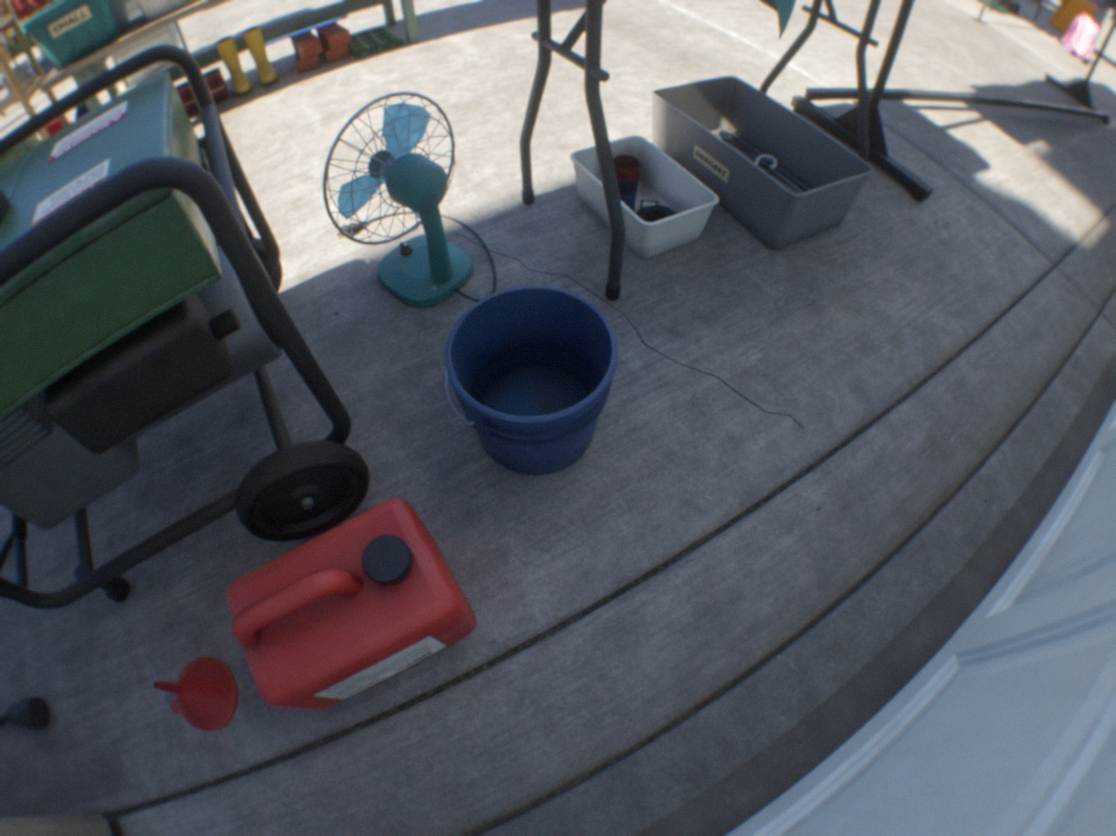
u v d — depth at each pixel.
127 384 0.471
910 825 0.302
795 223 1.031
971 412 0.873
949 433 0.850
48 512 0.574
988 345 0.963
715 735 0.617
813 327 0.982
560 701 0.650
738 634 0.690
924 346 0.959
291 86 1.648
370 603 0.559
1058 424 0.851
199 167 0.361
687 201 1.105
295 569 0.578
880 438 0.849
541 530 0.780
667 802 0.573
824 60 1.752
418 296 0.999
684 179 1.084
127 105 0.490
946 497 0.795
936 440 0.843
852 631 0.680
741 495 0.803
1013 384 0.907
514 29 1.828
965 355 0.952
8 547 0.723
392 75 1.620
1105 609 0.336
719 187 1.140
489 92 1.504
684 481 0.818
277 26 1.653
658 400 0.897
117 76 0.509
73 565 0.723
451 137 0.918
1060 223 1.252
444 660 0.680
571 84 1.525
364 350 0.963
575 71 1.582
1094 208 1.343
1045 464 0.804
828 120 1.367
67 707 0.586
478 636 0.698
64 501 0.584
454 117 1.420
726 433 0.861
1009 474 0.798
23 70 2.285
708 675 0.662
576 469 0.832
